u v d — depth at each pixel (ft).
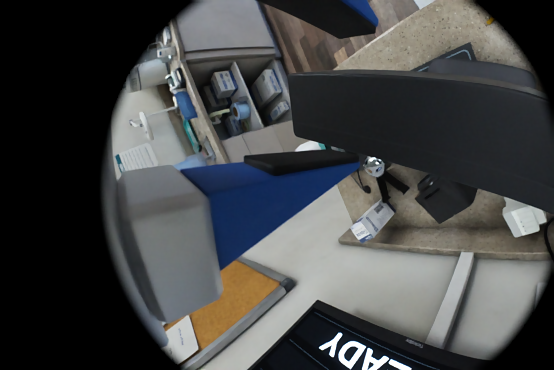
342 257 2.003
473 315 0.946
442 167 0.384
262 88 6.065
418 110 0.367
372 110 0.426
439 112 0.346
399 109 0.389
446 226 1.661
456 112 0.328
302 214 3.988
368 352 0.782
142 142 4.766
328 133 0.531
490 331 0.822
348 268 1.798
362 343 0.833
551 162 0.261
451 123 0.341
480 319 0.907
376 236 1.987
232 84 5.144
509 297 0.927
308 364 0.824
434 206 1.338
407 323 1.080
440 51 1.165
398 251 1.738
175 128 5.310
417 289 1.278
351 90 0.436
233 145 4.664
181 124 5.424
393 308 1.217
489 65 0.944
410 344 0.745
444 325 0.919
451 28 1.065
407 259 1.594
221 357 1.298
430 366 0.630
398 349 0.745
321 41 4.879
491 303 0.954
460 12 0.986
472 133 0.326
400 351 0.734
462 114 0.323
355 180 2.063
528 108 0.256
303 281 1.878
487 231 1.385
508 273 1.062
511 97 0.267
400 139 0.415
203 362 1.257
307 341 0.949
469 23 0.988
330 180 0.180
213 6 4.331
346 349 0.833
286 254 2.575
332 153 0.207
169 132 5.248
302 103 0.544
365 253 1.910
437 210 1.336
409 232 1.820
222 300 1.987
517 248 1.115
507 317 0.835
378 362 0.725
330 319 1.035
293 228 3.417
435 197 1.307
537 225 0.975
